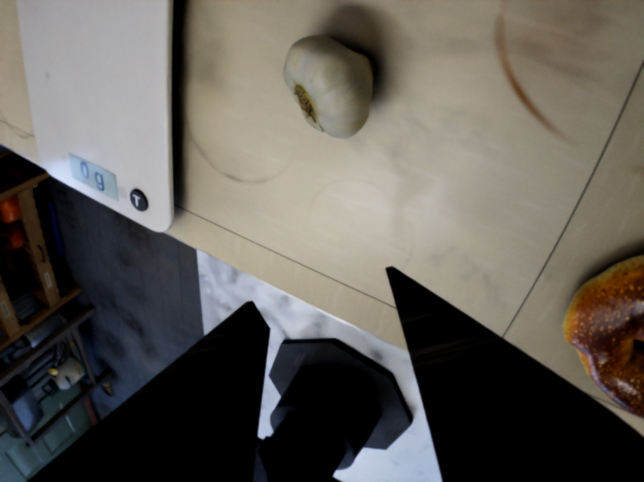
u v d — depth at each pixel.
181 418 0.064
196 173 0.295
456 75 0.187
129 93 0.264
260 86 0.238
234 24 0.226
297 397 0.529
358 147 0.229
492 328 0.241
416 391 0.521
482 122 0.192
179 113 0.277
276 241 0.290
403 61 0.195
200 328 2.091
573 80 0.163
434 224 0.229
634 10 0.139
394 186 0.229
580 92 0.164
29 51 0.296
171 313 2.159
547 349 0.230
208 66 0.248
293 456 0.496
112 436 0.060
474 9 0.169
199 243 0.329
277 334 0.595
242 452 0.079
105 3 0.238
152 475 0.055
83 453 0.057
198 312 2.030
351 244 0.261
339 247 0.267
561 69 0.164
